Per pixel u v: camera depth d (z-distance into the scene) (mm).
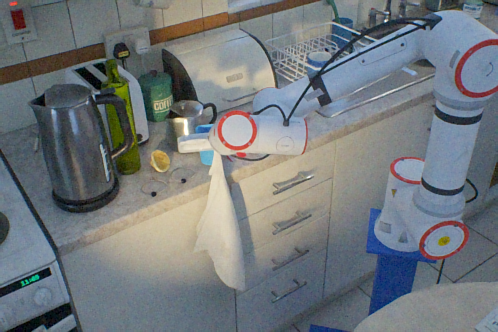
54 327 1259
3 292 1181
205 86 1683
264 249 1739
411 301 1272
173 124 1496
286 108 1152
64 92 1235
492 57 976
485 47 963
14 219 1322
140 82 1643
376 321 1221
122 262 1411
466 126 1074
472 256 2470
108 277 1407
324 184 1763
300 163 1642
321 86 1154
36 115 1229
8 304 1197
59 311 1300
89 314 1429
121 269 1420
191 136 1209
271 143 1087
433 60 1073
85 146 1249
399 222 1392
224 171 1467
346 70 1147
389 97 1794
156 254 1469
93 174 1294
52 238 1260
